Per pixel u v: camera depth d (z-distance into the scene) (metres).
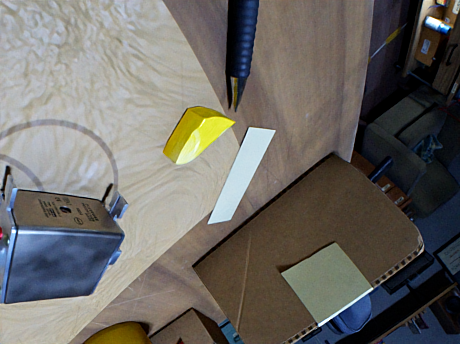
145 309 0.262
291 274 0.169
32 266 0.099
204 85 0.078
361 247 0.138
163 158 0.108
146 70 0.066
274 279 0.178
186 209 0.150
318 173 0.150
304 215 0.160
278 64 0.074
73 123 0.077
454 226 1.073
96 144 0.089
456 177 1.000
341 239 0.146
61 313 0.195
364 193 0.131
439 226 1.146
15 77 0.054
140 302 0.243
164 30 0.054
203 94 0.082
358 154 1.158
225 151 0.116
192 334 0.313
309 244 0.160
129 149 0.097
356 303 0.560
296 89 0.088
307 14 0.052
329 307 0.154
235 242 0.195
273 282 0.178
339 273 0.148
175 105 0.083
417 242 0.113
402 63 0.670
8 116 0.064
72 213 0.098
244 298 0.193
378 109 1.000
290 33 0.060
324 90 0.090
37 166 0.087
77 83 0.063
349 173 0.136
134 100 0.076
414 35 0.448
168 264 0.203
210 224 0.176
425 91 0.690
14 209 0.083
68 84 0.063
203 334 0.306
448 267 1.133
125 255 0.167
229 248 0.198
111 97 0.072
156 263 0.194
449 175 0.900
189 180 0.128
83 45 0.052
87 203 0.109
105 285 0.189
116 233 0.106
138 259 0.178
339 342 1.659
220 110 0.091
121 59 0.060
